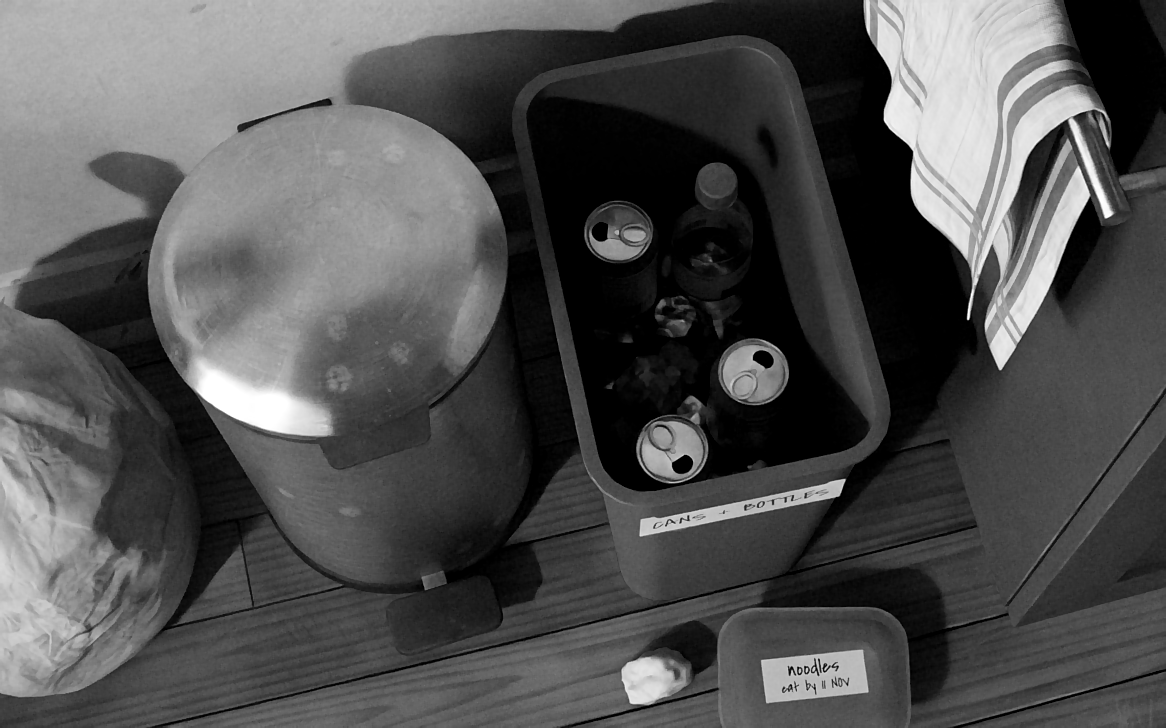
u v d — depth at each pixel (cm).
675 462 153.0
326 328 123.0
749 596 161.6
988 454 143.2
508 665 159.7
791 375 144.2
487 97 153.5
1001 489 141.7
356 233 125.1
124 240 160.2
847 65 163.6
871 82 152.3
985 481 145.9
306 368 122.7
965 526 163.6
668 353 157.3
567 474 165.9
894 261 159.0
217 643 160.6
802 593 161.6
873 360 129.2
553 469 166.1
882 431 127.3
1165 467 111.8
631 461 142.1
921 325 154.8
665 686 154.7
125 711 158.5
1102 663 158.9
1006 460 138.5
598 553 163.2
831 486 134.0
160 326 125.9
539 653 160.0
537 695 158.7
